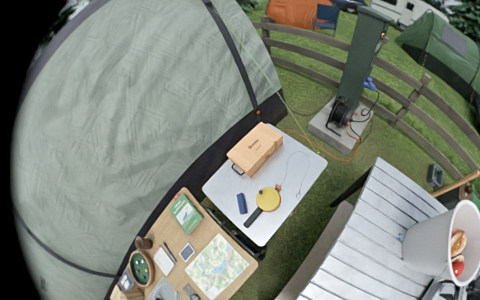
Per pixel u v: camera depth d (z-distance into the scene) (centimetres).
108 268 55.1
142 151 71.6
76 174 33.5
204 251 63.4
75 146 30.6
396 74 128.2
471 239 28.2
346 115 138.6
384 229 51.5
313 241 130.8
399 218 53.0
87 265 35.1
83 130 33.6
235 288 57.1
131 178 70.1
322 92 210.2
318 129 162.3
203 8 57.1
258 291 110.6
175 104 77.6
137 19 33.1
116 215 63.7
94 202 47.0
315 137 175.8
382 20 68.4
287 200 83.6
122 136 57.3
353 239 50.4
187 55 67.9
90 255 40.0
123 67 42.1
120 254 68.5
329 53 266.3
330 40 145.5
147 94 61.0
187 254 61.5
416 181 155.2
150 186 85.5
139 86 55.1
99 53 25.4
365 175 74.1
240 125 132.4
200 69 78.8
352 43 100.8
